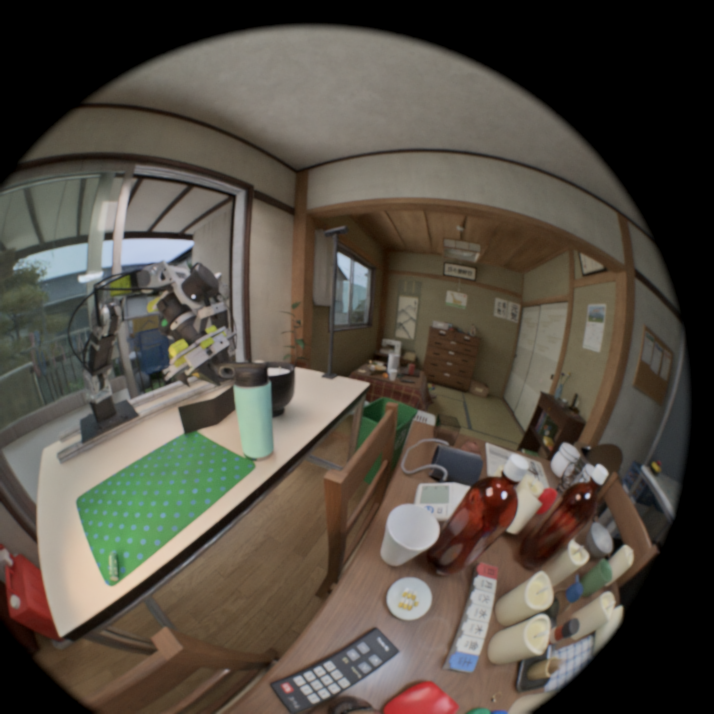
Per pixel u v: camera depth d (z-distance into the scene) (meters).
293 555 0.893
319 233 1.485
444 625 0.166
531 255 1.306
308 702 0.074
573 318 0.878
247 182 0.824
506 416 2.299
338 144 0.690
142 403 0.688
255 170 0.814
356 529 1.043
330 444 1.791
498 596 0.174
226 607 0.594
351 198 1.008
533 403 1.734
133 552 0.209
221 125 0.406
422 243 2.463
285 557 0.879
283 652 0.434
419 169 0.675
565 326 1.032
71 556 0.139
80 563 0.140
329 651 0.160
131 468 0.382
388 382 2.185
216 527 0.311
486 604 0.160
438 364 3.165
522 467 0.163
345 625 0.200
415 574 0.270
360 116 0.392
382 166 0.777
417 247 2.704
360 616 0.213
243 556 0.859
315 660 0.146
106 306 0.335
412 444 0.645
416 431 0.717
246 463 0.454
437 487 0.415
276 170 0.927
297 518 1.112
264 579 0.757
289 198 1.153
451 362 3.035
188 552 0.257
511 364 2.667
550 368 1.391
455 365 2.998
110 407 0.500
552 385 1.311
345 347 2.738
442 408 2.491
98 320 0.323
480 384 3.088
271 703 0.072
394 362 2.344
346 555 0.570
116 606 0.121
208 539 0.296
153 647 0.160
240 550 0.888
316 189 1.082
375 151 0.713
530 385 1.879
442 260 2.735
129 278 0.288
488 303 2.571
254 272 1.202
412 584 0.247
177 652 0.077
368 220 2.032
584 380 0.771
